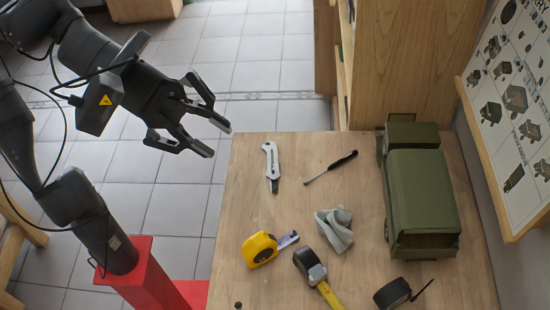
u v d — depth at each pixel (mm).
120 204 1975
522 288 713
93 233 796
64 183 716
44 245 1818
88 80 490
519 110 668
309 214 989
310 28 2837
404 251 792
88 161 2176
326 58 2106
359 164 1076
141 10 2950
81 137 2303
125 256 908
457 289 835
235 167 1098
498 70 747
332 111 2287
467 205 969
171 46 2824
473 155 1004
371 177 1046
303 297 856
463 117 1075
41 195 689
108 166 2142
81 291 1679
